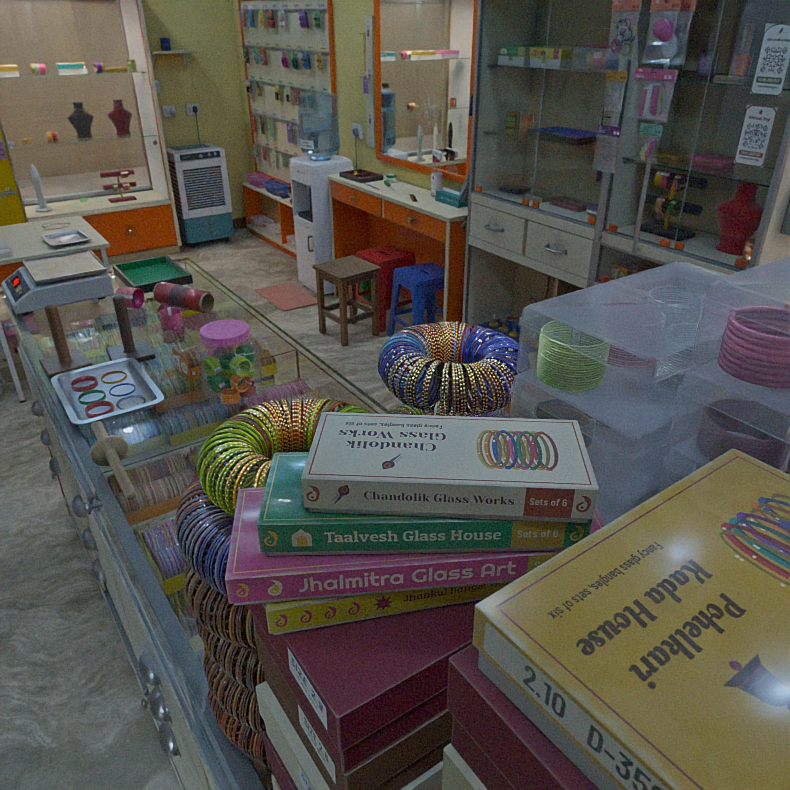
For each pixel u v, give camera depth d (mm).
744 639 318
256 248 5873
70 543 2614
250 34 5441
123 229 5393
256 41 5389
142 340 1922
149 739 1911
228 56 5733
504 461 487
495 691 346
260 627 578
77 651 2173
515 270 3644
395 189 4108
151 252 5631
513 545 493
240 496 558
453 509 476
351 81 4465
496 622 326
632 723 280
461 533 486
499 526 484
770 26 1987
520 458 491
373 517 484
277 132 5533
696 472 433
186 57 5553
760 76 2048
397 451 498
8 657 2153
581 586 347
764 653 311
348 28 4325
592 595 342
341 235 4687
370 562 491
